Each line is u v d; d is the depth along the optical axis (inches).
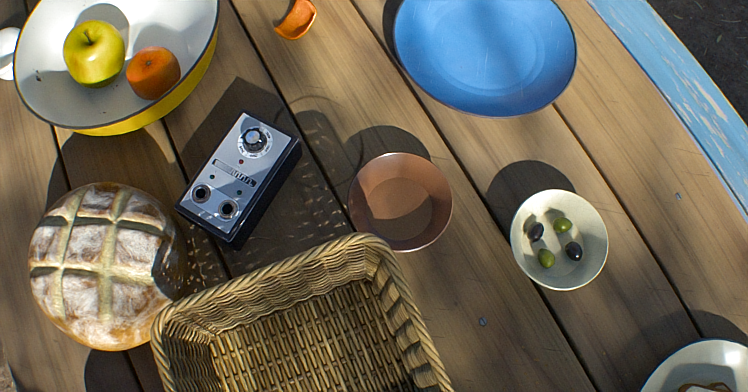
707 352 19.34
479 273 21.03
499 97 23.31
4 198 21.83
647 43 39.31
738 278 20.95
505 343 20.13
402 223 21.51
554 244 21.27
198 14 23.86
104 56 21.66
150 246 18.27
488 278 20.97
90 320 17.27
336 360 19.64
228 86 23.69
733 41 61.49
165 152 22.61
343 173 22.35
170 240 19.17
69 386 19.22
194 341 18.65
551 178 22.38
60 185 22.06
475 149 22.77
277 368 19.51
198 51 23.57
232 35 24.63
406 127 23.07
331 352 19.78
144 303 18.09
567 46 23.86
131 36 24.55
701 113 37.32
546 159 22.67
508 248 21.37
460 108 22.54
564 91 23.81
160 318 16.04
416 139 22.89
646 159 22.75
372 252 17.91
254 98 23.49
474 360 19.92
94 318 17.23
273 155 20.77
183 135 22.88
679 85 38.09
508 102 23.04
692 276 20.99
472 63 24.06
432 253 21.28
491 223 21.71
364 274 20.35
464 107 22.63
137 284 17.85
